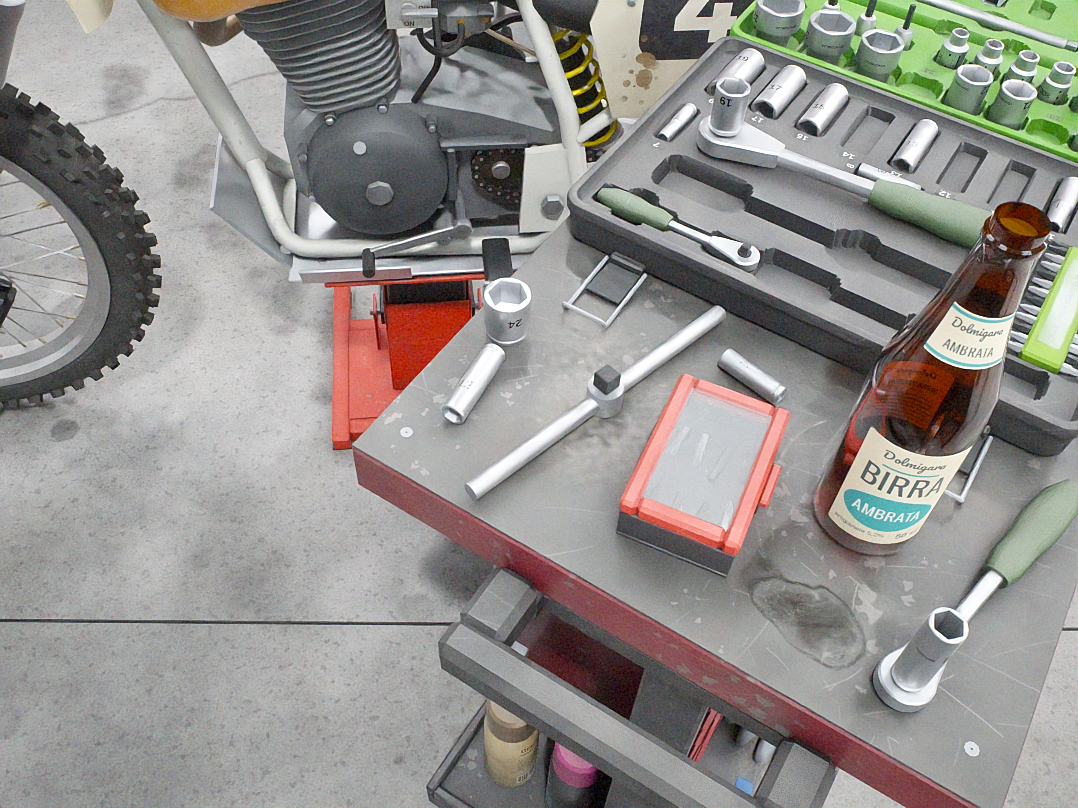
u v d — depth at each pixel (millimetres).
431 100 1364
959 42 914
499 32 1485
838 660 594
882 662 577
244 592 1614
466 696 1523
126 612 1585
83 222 1480
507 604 643
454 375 717
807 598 619
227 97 1374
